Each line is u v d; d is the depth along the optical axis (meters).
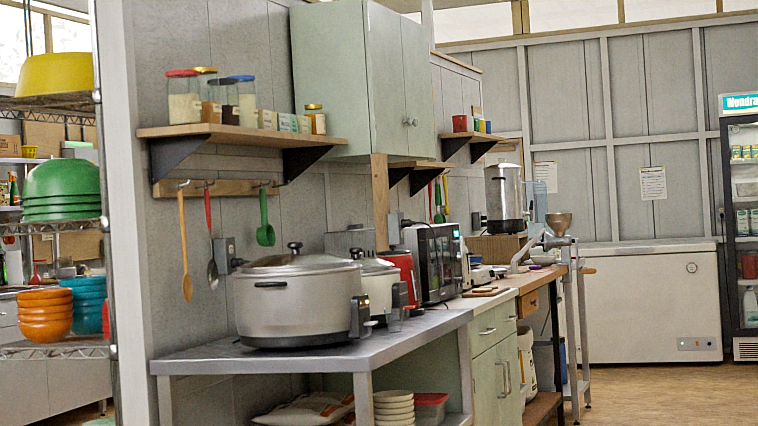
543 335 6.728
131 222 3.019
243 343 3.078
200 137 3.052
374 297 3.416
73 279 3.529
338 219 4.516
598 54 8.686
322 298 2.983
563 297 8.108
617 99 8.650
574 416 6.135
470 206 6.680
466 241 6.301
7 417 6.356
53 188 3.179
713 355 7.796
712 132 8.392
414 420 3.718
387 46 4.219
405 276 3.744
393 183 4.969
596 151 8.710
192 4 3.410
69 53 3.215
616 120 8.656
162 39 3.220
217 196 3.496
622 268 7.973
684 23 8.433
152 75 3.153
